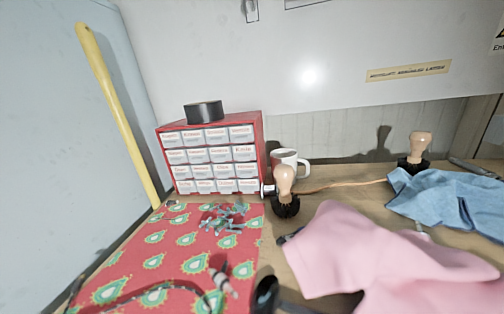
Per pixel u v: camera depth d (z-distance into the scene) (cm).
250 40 48.8
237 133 43.8
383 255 21.4
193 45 51.6
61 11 36.9
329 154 75.5
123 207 49.1
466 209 32.9
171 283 29.3
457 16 40.2
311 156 77.3
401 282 23.9
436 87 46.4
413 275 21.7
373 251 20.9
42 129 33.2
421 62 44.7
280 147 77.9
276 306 24.0
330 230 23.6
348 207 30.3
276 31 46.9
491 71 43.3
